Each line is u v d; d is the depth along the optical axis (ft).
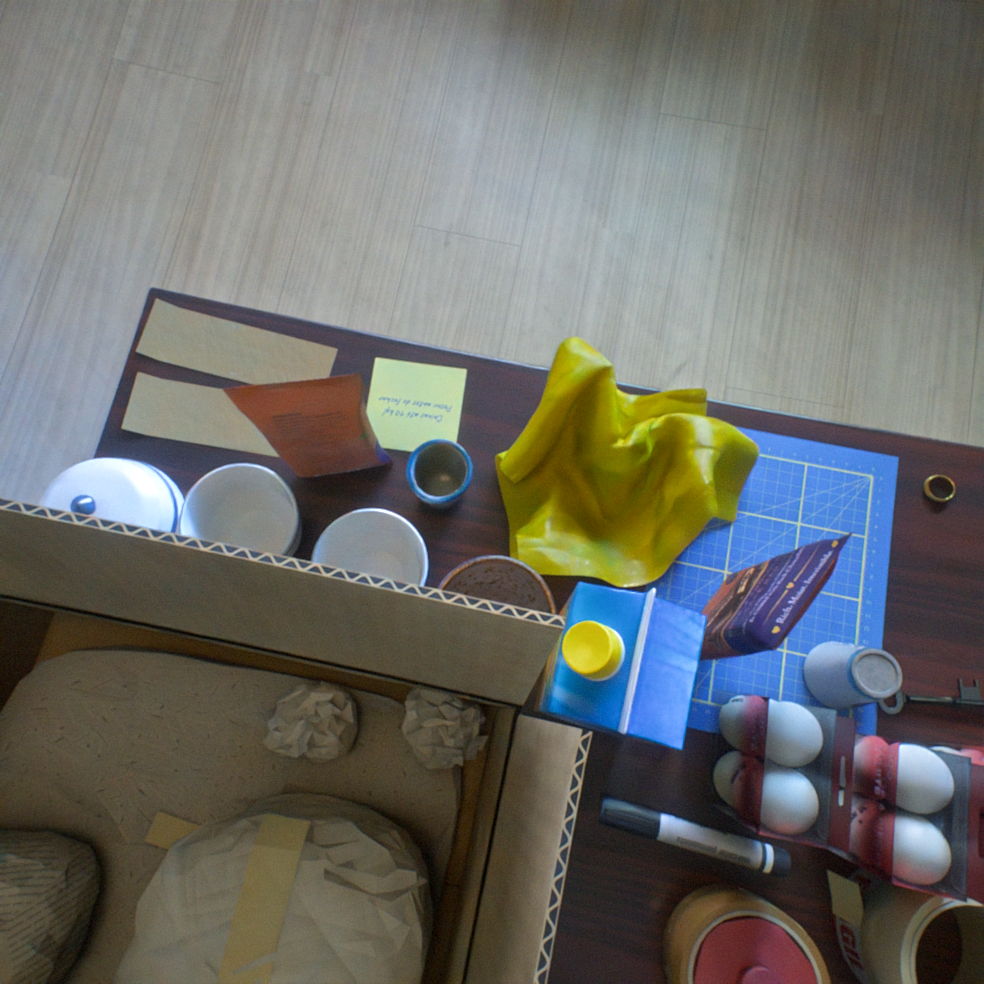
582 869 1.923
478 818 1.619
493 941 0.977
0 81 4.918
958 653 2.057
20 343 4.539
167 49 4.998
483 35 5.065
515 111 4.946
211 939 1.341
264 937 1.335
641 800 1.961
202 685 1.860
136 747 1.828
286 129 4.891
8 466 4.373
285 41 5.029
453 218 4.772
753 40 5.075
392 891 1.390
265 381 2.202
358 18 5.077
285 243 4.715
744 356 4.587
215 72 4.969
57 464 4.379
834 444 2.184
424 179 4.830
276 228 4.737
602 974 1.874
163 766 1.815
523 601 1.970
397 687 1.991
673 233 4.767
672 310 4.650
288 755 1.724
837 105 4.973
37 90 4.911
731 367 4.570
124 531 0.838
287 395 1.560
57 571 1.027
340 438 1.734
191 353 2.218
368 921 1.356
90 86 4.927
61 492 1.862
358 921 1.354
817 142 4.915
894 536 2.126
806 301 4.672
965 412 4.521
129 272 4.653
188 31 5.030
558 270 4.702
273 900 1.351
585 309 4.645
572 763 0.800
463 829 1.916
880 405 4.525
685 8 5.124
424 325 4.608
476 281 4.678
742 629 1.546
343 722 1.734
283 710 1.710
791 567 1.545
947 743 2.006
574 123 4.932
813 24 5.102
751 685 2.022
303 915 1.348
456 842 1.909
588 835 1.941
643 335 4.611
